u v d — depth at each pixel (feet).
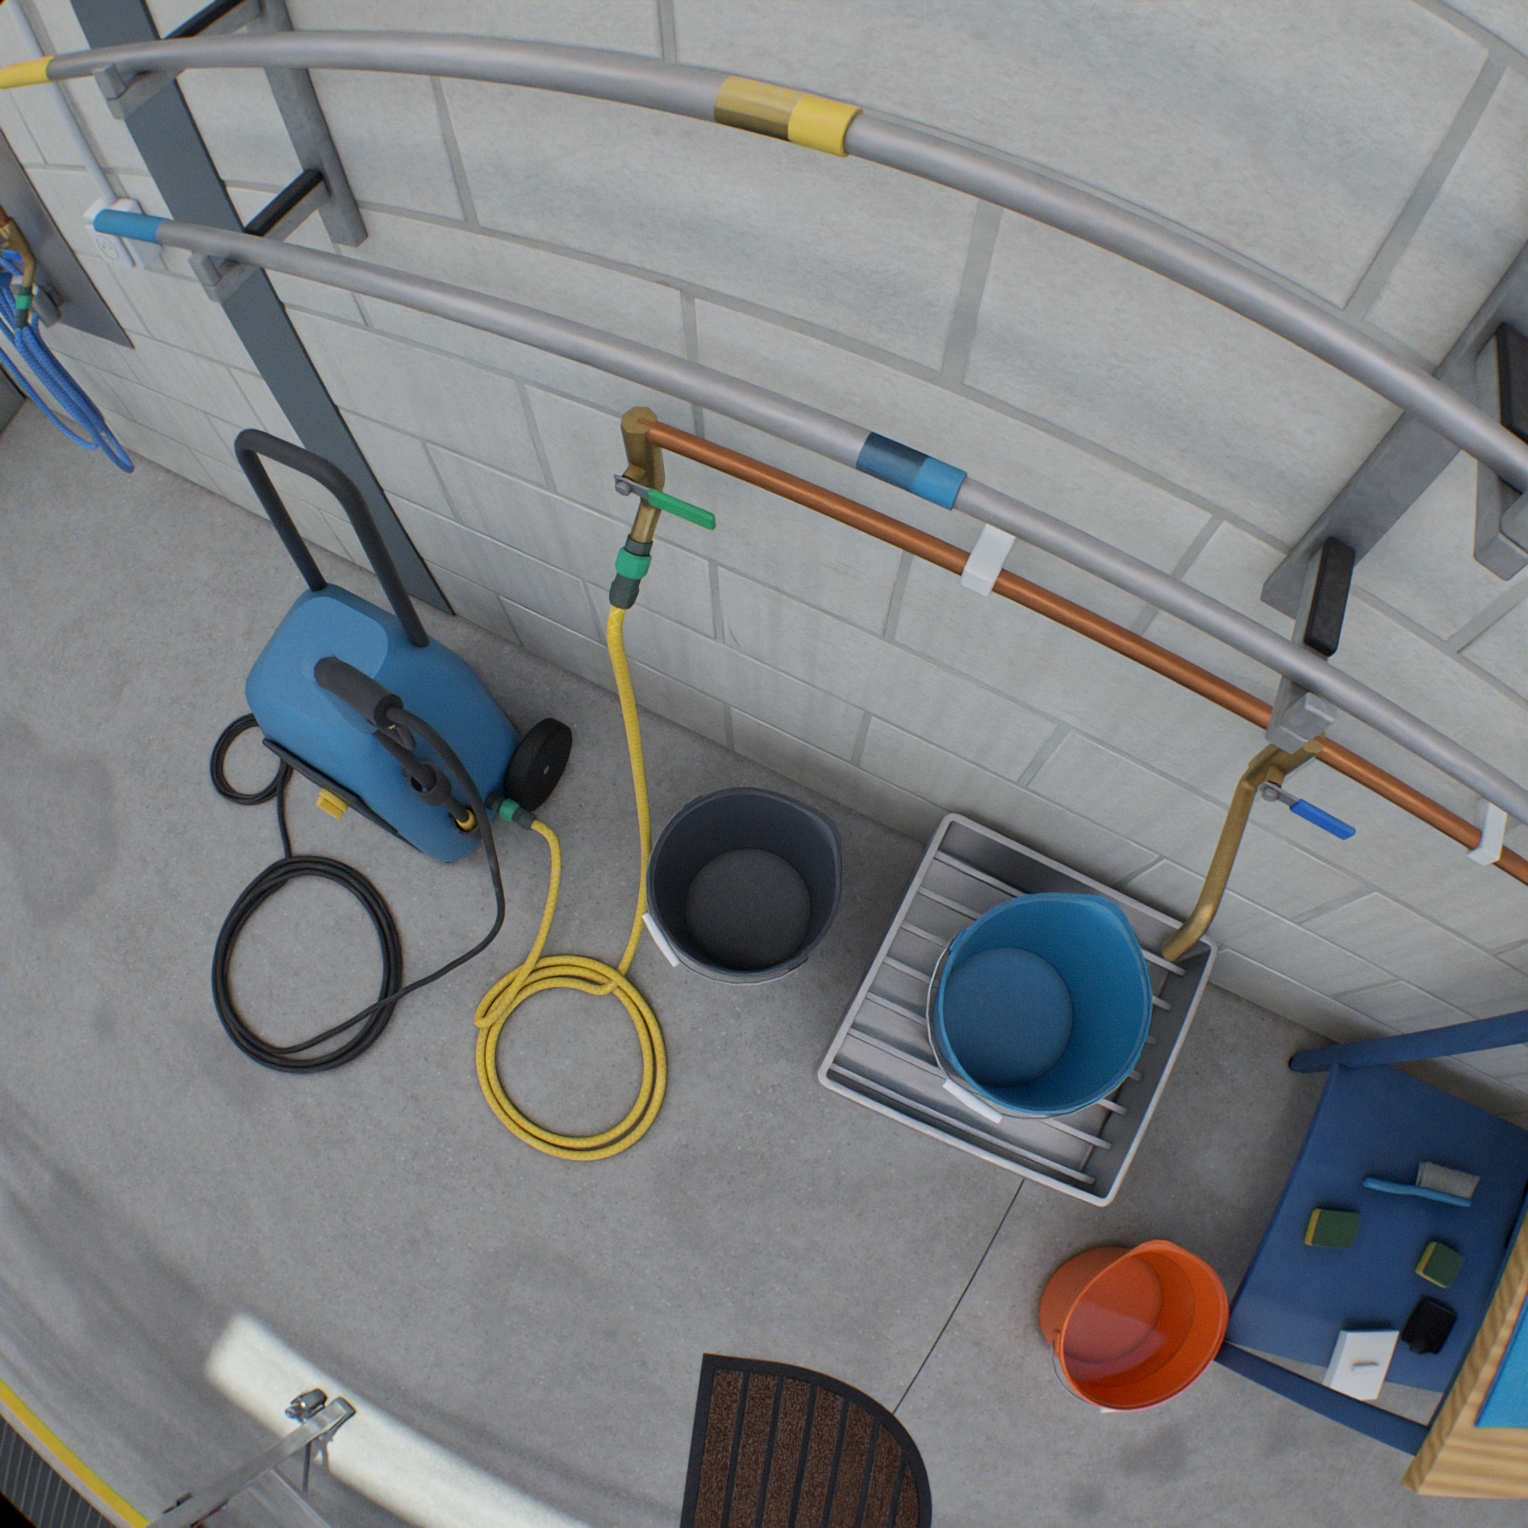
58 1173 4.773
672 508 2.900
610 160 2.045
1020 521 1.888
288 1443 3.728
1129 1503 4.301
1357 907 3.609
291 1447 3.717
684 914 5.521
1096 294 1.808
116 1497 3.881
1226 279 1.128
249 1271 4.703
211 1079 5.107
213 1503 2.973
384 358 3.455
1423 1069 4.948
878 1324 4.782
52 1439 3.968
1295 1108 5.171
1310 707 1.718
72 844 5.566
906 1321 4.788
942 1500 4.367
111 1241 4.656
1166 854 4.144
